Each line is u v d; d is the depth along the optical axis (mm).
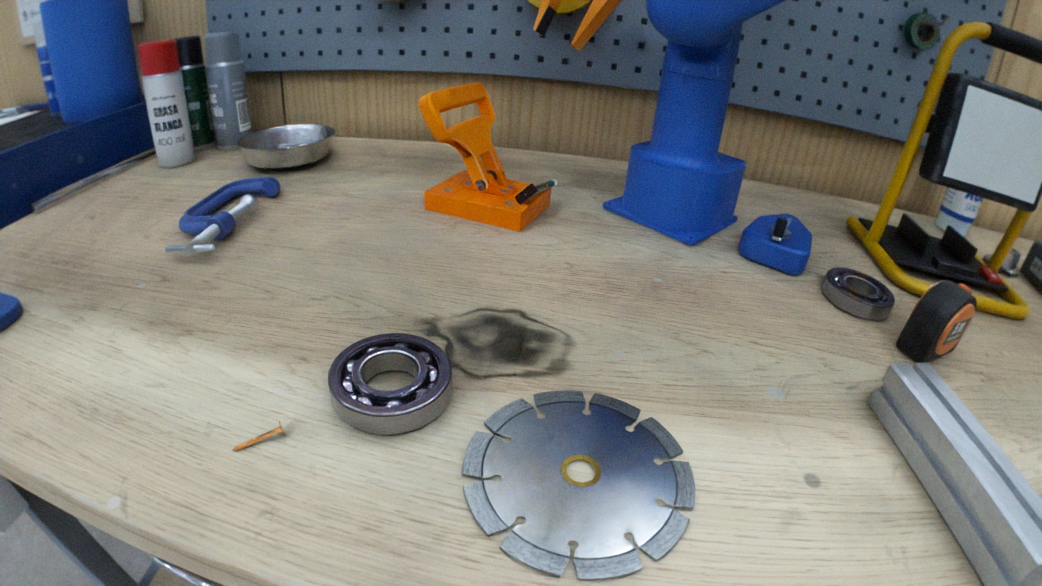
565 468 251
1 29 775
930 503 224
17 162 491
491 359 329
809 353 353
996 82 599
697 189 501
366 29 715
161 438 238
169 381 278
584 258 466
